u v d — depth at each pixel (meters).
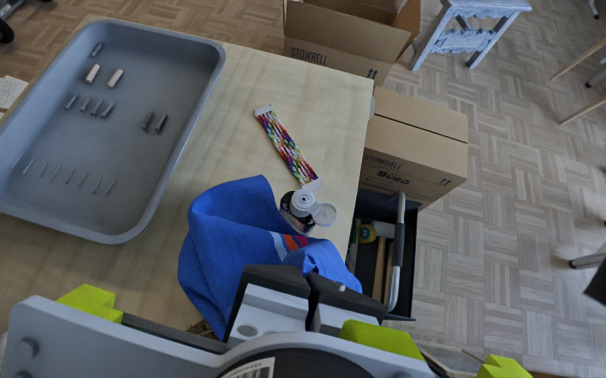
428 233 1.144
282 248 0.316
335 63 1.110
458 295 1.055
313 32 0.995
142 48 0.427
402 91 1.440
